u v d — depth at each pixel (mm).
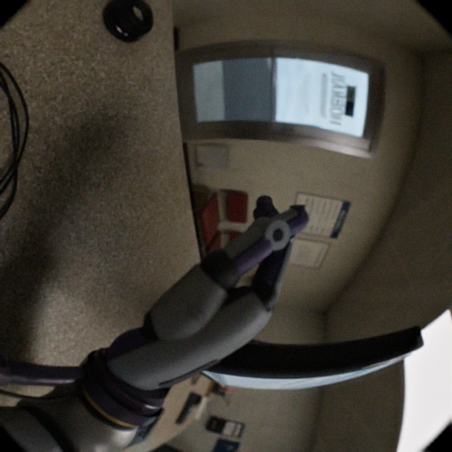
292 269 2402
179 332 74
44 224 98
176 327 74
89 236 150
